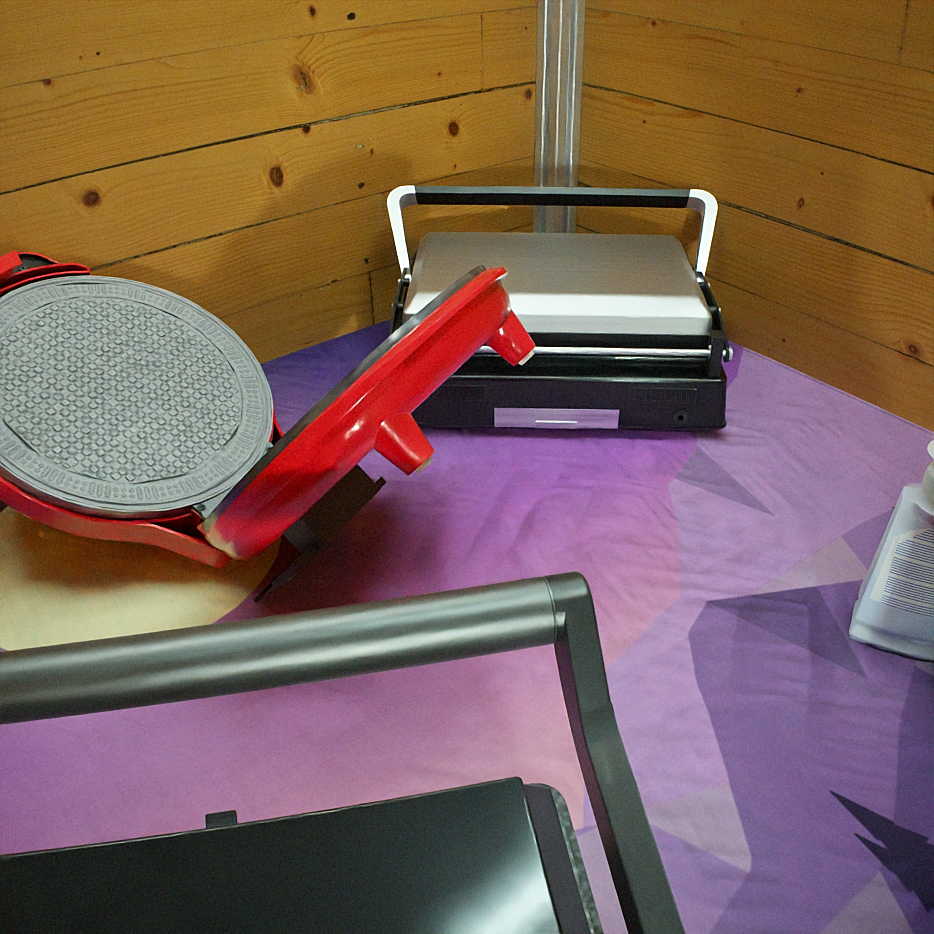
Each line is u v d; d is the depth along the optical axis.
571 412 0.887
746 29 0.914
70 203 0.826
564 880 0.363
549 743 0.599
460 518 0.799
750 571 0.739
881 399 0.947
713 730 0.605
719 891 0.507
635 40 1.027
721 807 0.554
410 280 0.952
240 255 0.963
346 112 0.971
